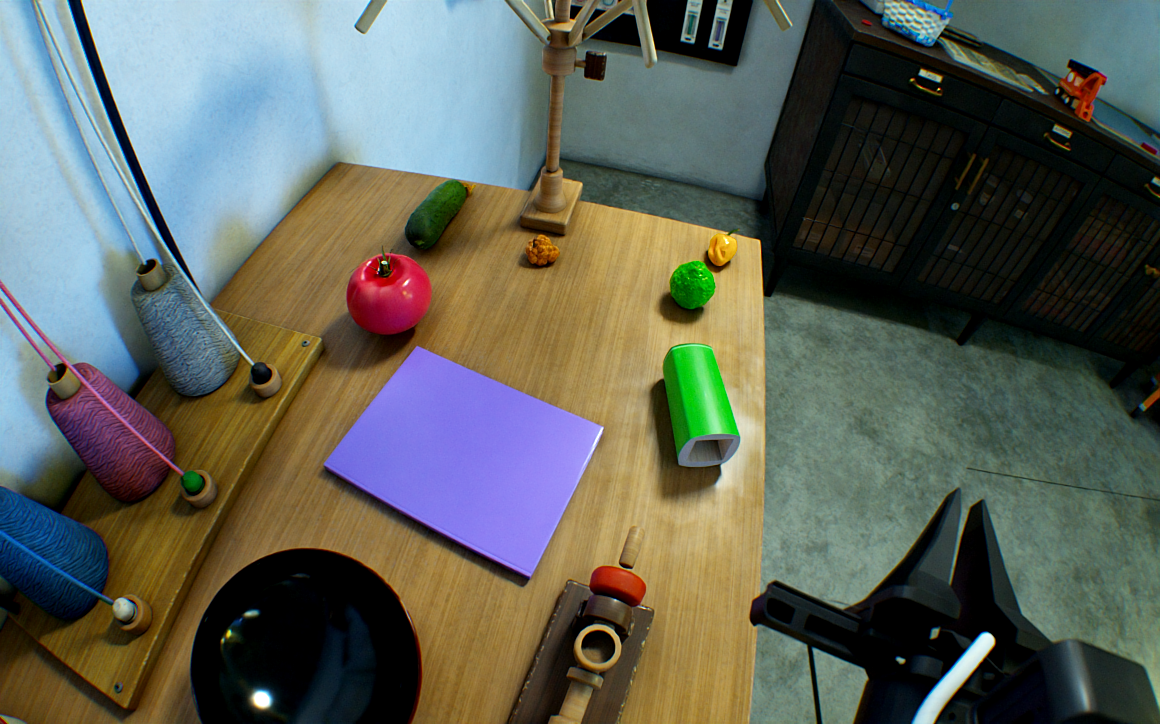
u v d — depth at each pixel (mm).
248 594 349
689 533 486
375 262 573
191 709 319
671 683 393
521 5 505
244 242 665
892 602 171
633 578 361
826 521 1405
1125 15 1316
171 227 522
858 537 1375
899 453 1574
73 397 337
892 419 1664
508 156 1888
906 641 171
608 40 2006
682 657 408
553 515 476
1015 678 105
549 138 682
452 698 369
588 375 599
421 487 480
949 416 1691
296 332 575
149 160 463
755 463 542
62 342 393
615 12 552
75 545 328
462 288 670
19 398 344
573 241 750
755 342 656
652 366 616
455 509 470
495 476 496
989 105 1243
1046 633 1156
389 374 573
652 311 674
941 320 2029
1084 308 1610
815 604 187
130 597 339
